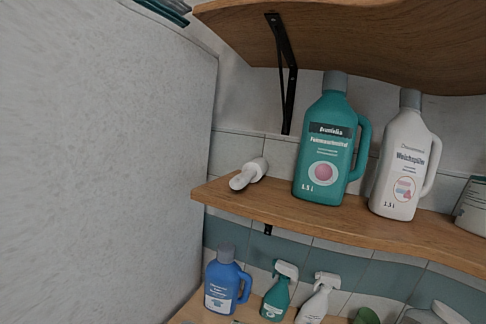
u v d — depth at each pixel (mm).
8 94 127
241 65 525
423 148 249
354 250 458
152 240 381
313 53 342
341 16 183
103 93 223
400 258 396
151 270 385
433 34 164
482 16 151
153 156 351
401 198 279
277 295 472
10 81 127
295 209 317
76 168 204
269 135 517
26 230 149
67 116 176
